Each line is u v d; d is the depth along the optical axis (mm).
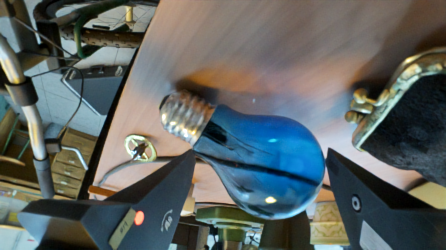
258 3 71
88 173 736
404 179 216
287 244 358
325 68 94
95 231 58
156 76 111
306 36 80
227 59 96
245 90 115
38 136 396
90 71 1521
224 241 503
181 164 110
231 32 83
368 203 77
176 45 91
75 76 1521
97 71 1508
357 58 86
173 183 103
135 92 125
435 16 64
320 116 128
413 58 69
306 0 67
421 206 64
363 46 80
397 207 65
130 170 284
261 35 83
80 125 2504
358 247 85
